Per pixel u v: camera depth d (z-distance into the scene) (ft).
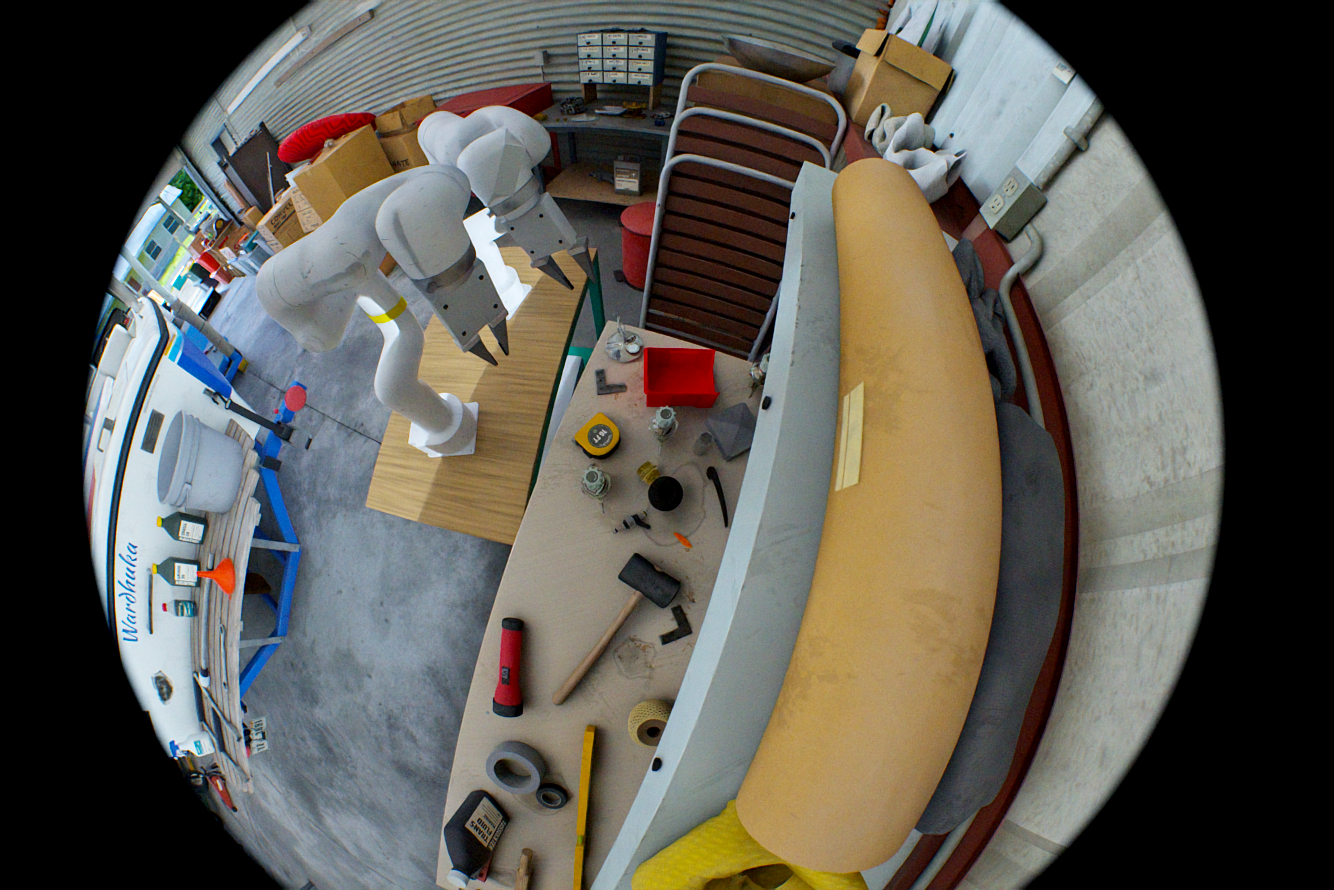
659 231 2.886
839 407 0.636
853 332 0.613
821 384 0.786
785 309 0.991
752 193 2.454
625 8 2.338
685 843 0.386
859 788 0.256
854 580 0.423
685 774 0.516
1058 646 0.410
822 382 0.788
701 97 1.812
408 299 5.530
